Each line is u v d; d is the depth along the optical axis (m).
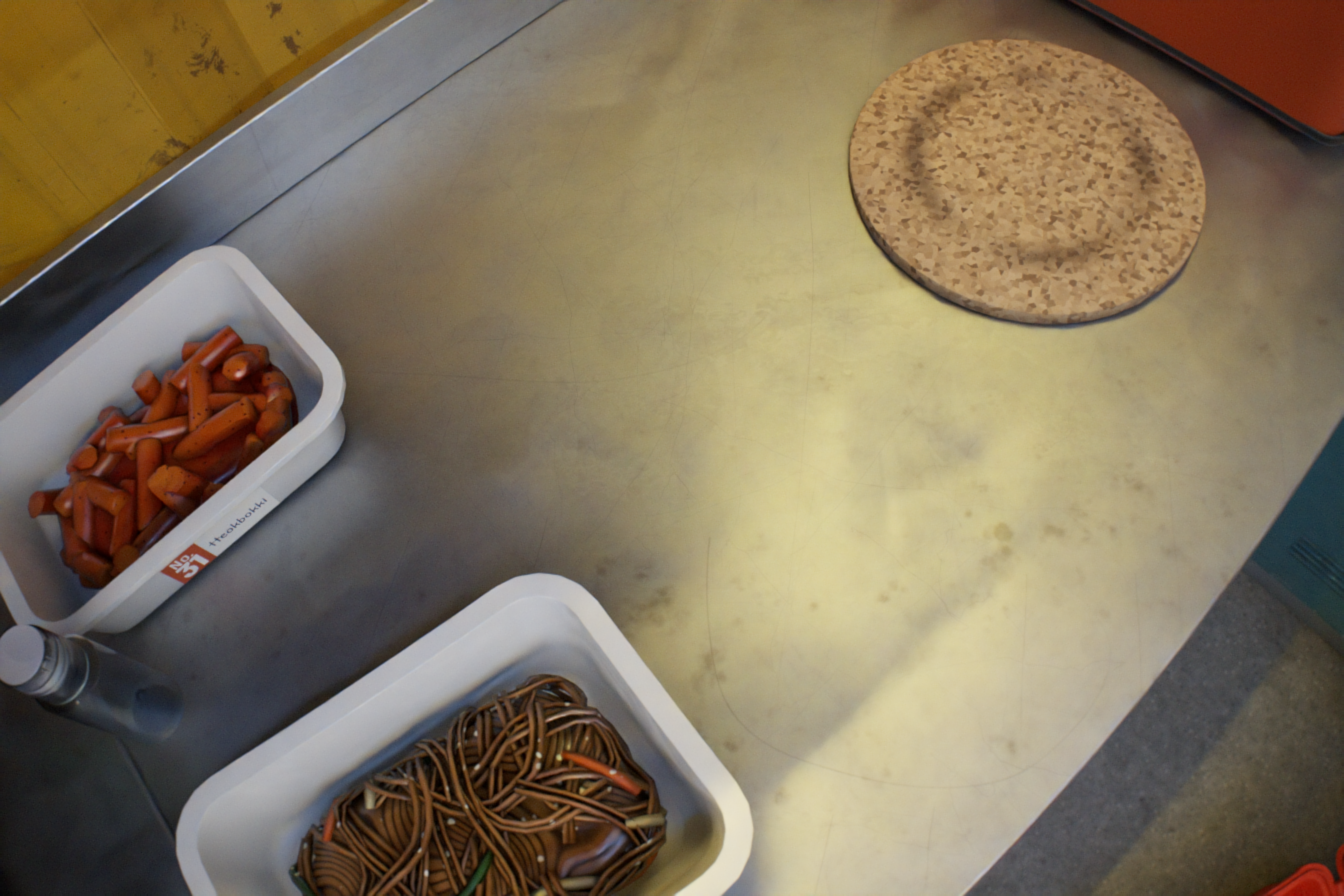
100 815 0.387
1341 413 0.390
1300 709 1.013
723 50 0.587
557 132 0.571
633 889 0.341
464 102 0.600
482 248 0.532
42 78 0.460
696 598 0.405
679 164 0.542
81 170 0.505
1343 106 0.444
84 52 0.467
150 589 0.422
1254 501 0.378
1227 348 0.421
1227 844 0.947
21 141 0.472
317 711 0.352
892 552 0.401
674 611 0.404
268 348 0.517
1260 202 0.461
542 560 0.427
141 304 0.484
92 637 0.438
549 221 0.535
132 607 0.420
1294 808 0.946
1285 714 1.016
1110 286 0.440
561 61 0.605
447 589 0.426
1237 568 0.364
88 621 0.388
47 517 0.478
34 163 0.484
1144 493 0.392
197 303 0.506
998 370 0.439
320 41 0.604
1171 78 0.517
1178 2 0.489
